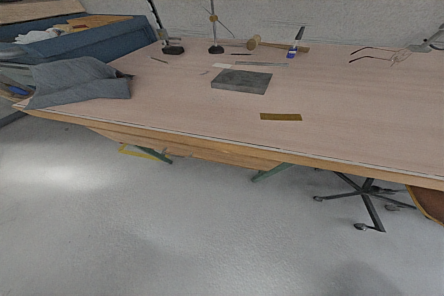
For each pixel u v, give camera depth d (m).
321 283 0.605
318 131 0.246
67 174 0.963
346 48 0.527
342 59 0.457
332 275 0.621
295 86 0.348
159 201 0.838
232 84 0.319
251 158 0.323
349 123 0.258
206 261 0.657
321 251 0.676
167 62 0.449
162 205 0.823
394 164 0.201
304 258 0.660
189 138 0.244
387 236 0.711
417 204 0.394
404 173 0.194
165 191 0.877
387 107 0.288
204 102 0.308
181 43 0.595
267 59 0.466
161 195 0.861
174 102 0.309
